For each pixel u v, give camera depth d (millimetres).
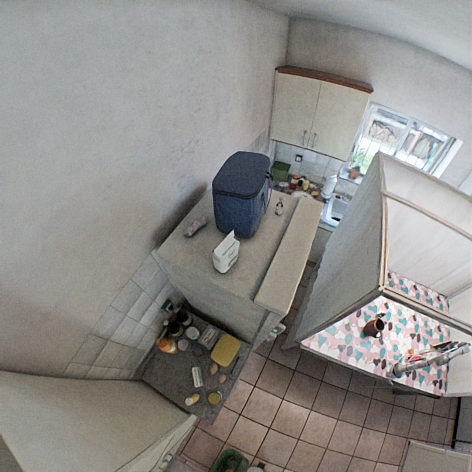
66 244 481
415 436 1250
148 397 936
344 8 530
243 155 794
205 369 1185
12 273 340
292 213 942
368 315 1514
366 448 1298
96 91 381
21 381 342
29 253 376
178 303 1369
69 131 371
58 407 377
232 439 1484
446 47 497
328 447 1371
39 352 446
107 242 633
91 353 687
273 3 657
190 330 1243
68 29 231
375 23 640
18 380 335
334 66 1268
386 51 968
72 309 557
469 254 1115
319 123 1473
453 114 985
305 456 1341
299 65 1395
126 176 607
